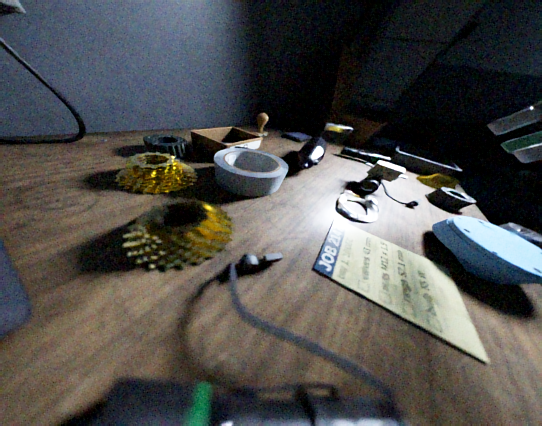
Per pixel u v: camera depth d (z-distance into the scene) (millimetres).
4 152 184
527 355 118
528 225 1552
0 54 175
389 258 167
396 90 759
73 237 122
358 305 123
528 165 1116
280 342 96
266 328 82
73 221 132
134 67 255
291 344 96
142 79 272
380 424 64
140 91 282
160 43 256
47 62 198
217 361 85
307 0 375
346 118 547
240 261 125
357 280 138
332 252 158
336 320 112
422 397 89
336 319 112
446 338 115
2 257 89
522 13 975
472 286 161
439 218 266
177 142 243
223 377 81
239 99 446
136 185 171
